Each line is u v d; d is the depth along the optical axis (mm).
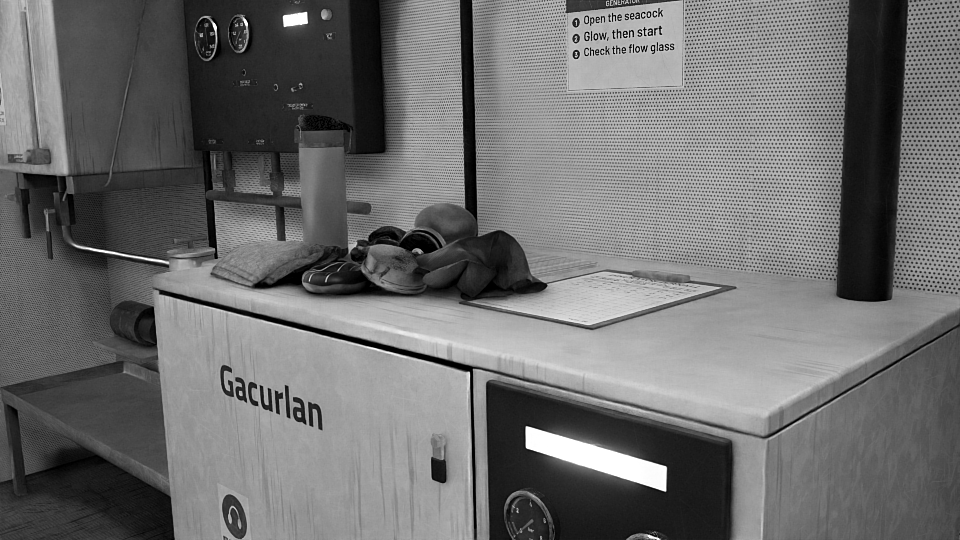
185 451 1524
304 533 1302
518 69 1712
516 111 1730
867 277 1182
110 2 2288
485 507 1034
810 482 855
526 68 1698
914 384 1043
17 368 2913
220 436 1433
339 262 1383
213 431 1446
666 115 1505
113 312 2737
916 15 1216
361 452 1178
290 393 1275
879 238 1171
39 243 2922
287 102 2084
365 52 1930
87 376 2955
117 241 3010
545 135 1689
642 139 1544
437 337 1056
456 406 1039
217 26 2236
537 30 1667
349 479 1206
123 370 3041
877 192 1161
